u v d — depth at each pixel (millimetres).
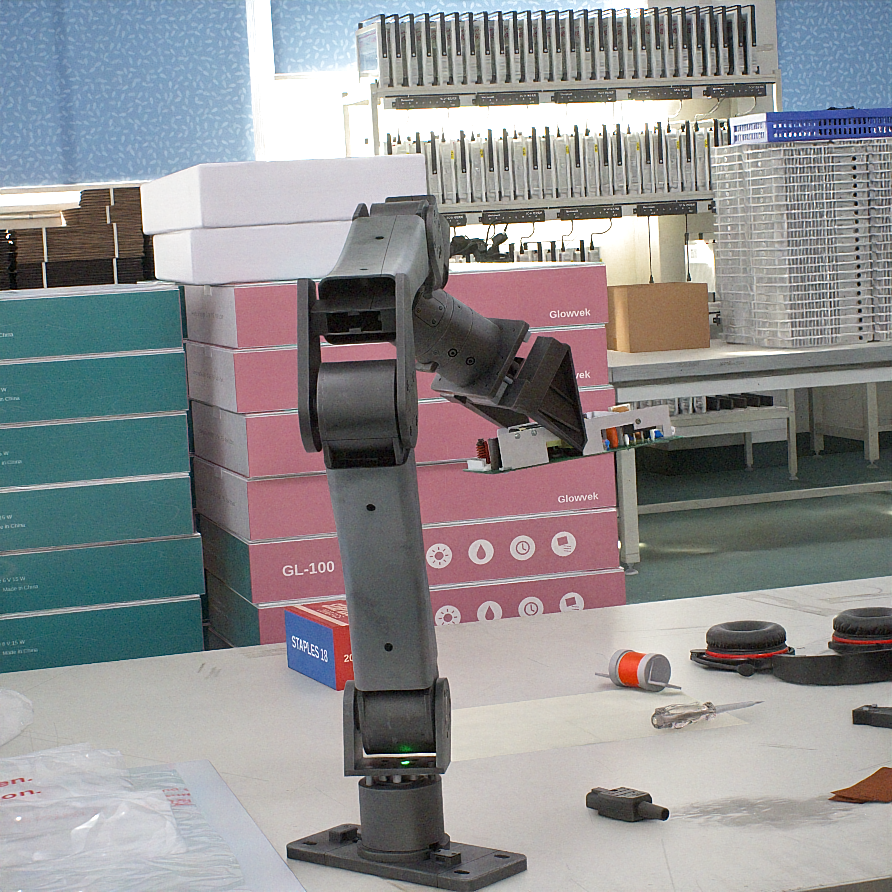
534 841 1747
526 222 9486
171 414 3014
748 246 8201
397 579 1639
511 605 3035
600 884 1623
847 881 1599
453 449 2990
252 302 2905
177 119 9850
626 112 10437
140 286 3121
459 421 2990
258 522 2929
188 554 3034
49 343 2953
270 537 2935
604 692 2286
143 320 2988
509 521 3030
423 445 2977
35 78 9652
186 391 3014
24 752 2158
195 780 1980
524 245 10037
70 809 1782
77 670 2566
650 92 9610
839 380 7725
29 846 1746
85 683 2487
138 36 9771
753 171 8000
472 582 3022
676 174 9857
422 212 1763
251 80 10067
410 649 1657
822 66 10764
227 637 3170
